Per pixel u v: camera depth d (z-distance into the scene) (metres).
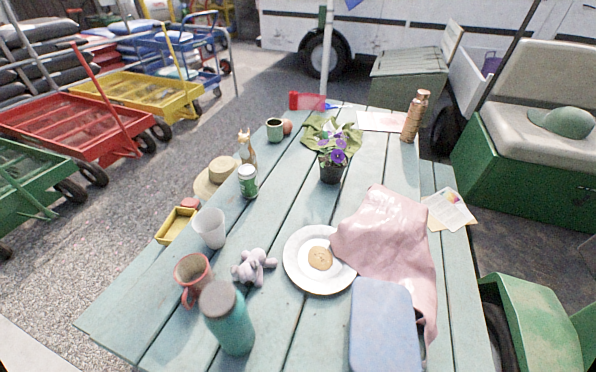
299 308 0.590
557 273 1.106
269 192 0.891
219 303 0.371
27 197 1.315
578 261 1.154
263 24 3.581
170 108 2.183
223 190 0.894
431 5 2.747
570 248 1.210
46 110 2.325
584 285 1.063
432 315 0.566
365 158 1.061
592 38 2.463
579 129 1.096
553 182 1.182
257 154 1.069
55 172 1.458
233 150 2.348
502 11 2.573
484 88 1.554
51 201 1.633
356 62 4.668
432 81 1.644
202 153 2.303
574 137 1.120
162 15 5.976
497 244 1.221
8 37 1.991
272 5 3.373
